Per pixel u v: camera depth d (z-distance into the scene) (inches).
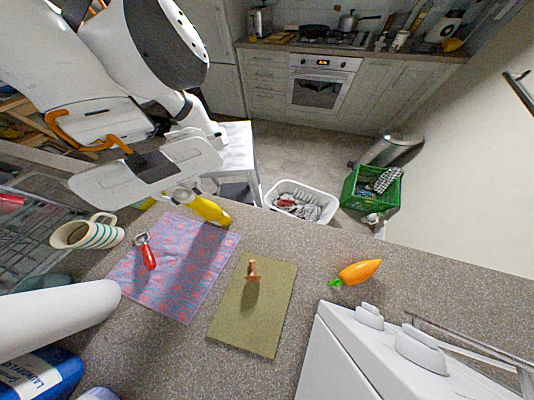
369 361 6.11
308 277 14.57
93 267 15.48
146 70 7.39
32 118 64.27
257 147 74.04
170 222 17.89
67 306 10.50
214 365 11.57
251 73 63.98
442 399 4.31
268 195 48.37
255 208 18.66
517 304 13.12
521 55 29.45
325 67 53.44
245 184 50.67
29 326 8.74
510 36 33.48
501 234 21.56
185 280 14.64
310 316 13.00
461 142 34.02
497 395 5.73
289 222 17.59
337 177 63.10
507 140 25.70
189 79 8.07
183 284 14.46
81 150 7.17
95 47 6.78
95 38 6.61
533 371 5.70
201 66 7.99
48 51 5.23
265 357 11.74
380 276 14.48
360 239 16.37
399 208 44.52
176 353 11.97
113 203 8.71
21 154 24.96
